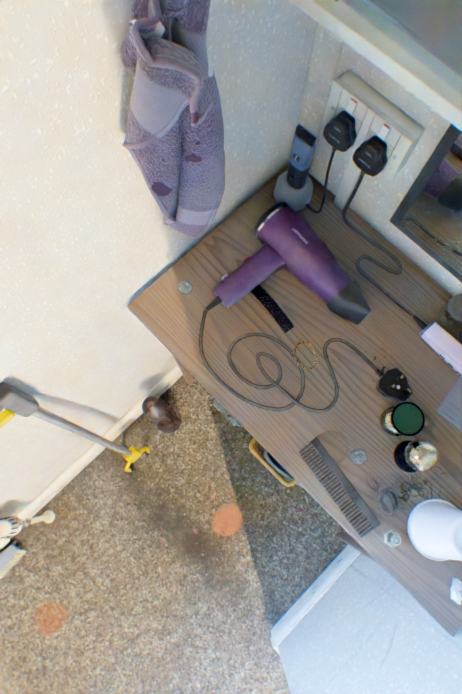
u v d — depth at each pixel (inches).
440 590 28.11
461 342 31.63
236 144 28.52
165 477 58.03
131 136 17.96
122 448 49.78
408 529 28.27
